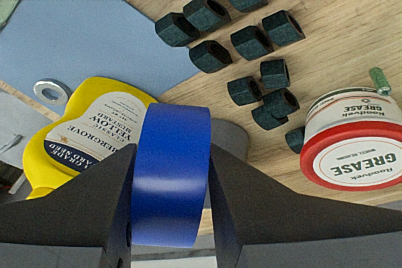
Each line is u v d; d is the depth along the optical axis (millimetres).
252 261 52
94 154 260
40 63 329
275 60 268
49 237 57
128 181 89
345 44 258
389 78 276
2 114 846
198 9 228
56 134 258
